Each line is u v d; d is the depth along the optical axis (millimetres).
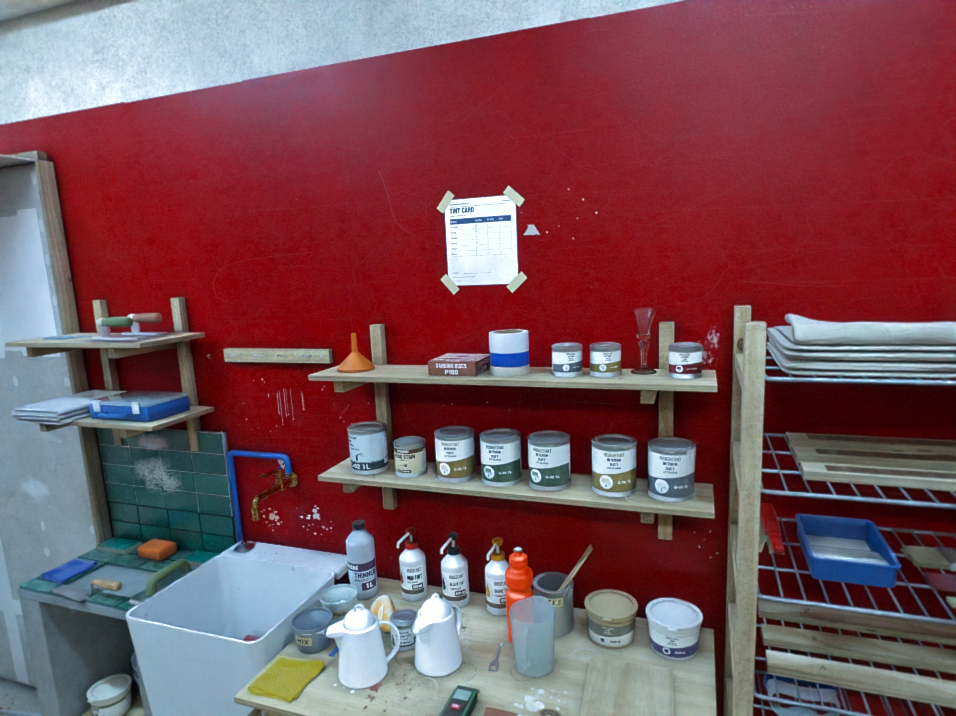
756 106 1409
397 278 1804
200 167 1977
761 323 1104
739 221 1463
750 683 1227
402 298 1810
